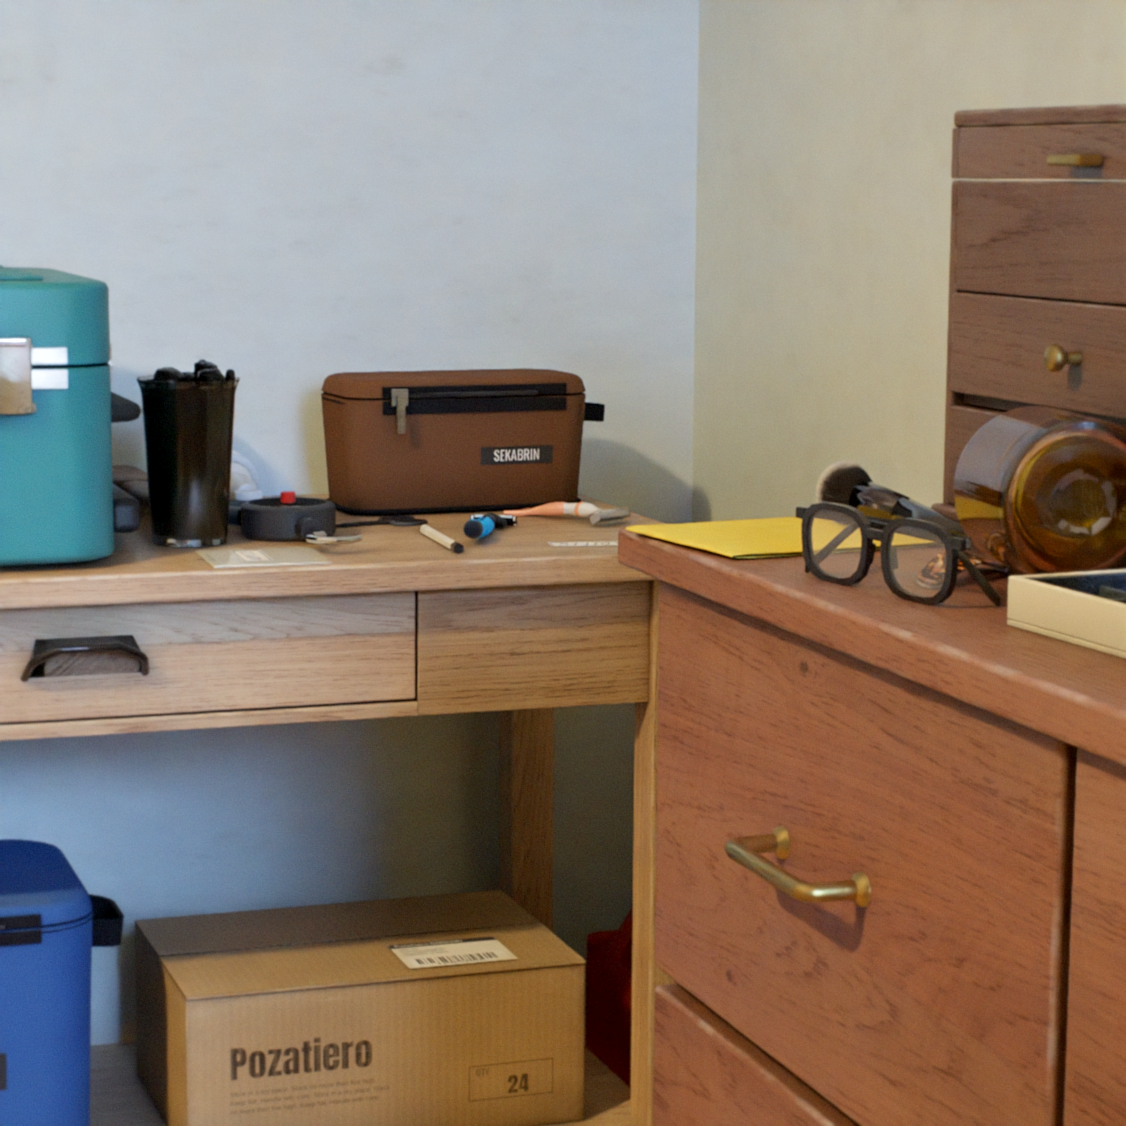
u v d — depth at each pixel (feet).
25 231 8.290
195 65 8.387
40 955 7.313
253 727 8.751
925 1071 4.063
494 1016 7.788
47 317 6.837
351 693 7.262
